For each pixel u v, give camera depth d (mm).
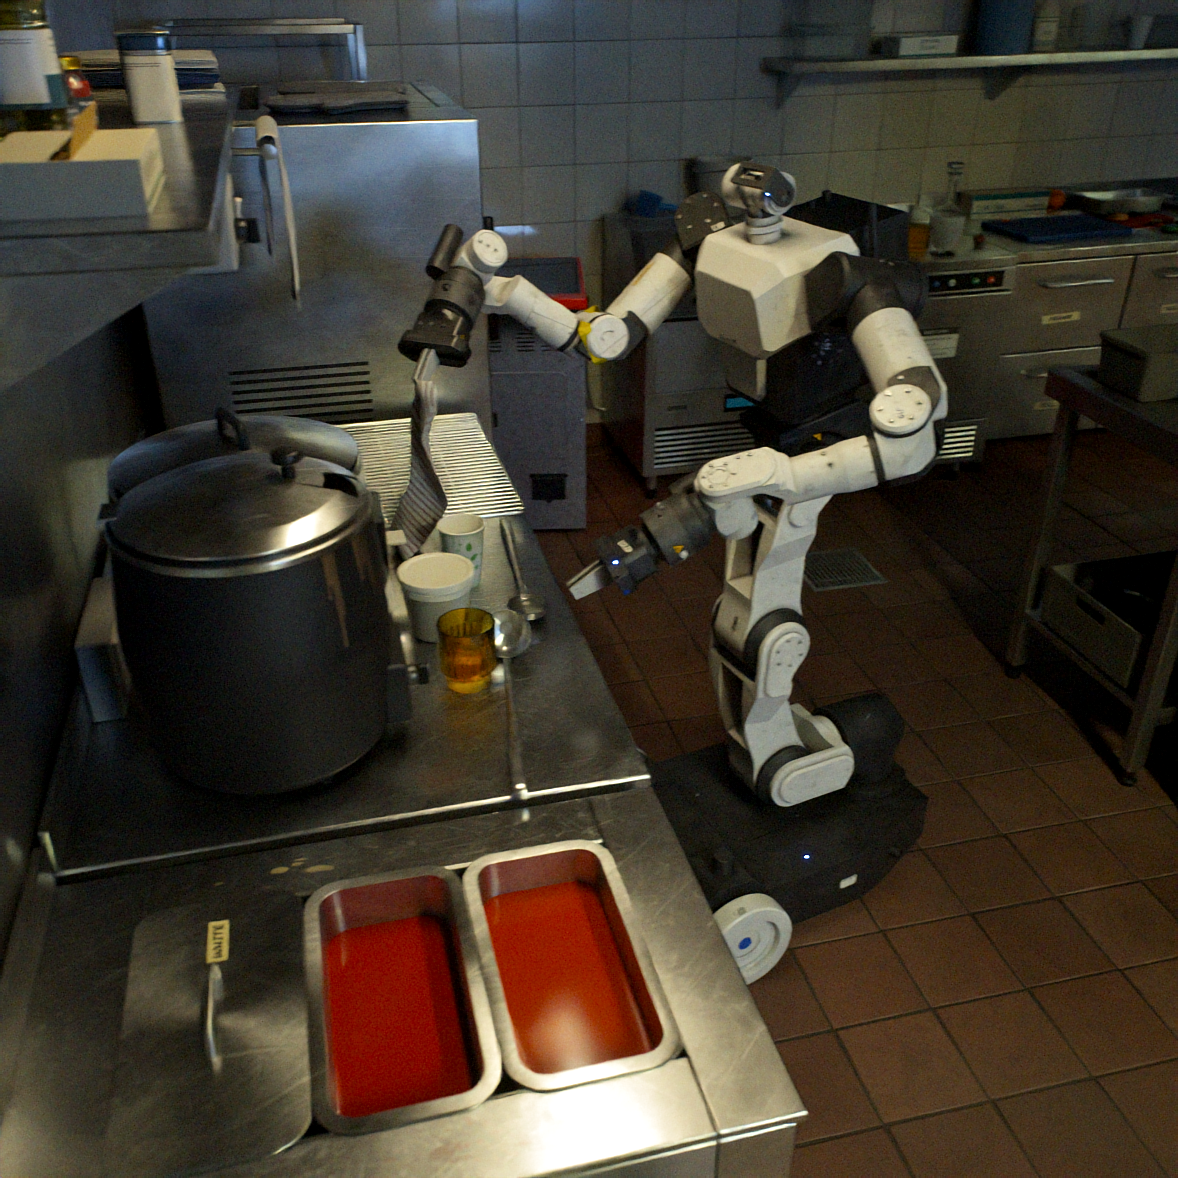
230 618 1269
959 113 4481
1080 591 2887
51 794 1351
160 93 1651
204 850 1356
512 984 1230
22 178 1046
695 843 2352
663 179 4319
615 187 4289
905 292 1704
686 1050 1103
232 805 1423
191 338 2432
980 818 2709
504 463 3903
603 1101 1054
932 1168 1935
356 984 1244
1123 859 2586
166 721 1364
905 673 3254
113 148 1117
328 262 2426
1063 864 2571
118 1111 1043
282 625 1290
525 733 1550
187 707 1328
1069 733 3003
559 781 1460
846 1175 1923
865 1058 2124
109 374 2202
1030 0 4093
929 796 2779
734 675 2347
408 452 2346
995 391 4284
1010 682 3211
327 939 1291
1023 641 3166
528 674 1678
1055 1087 2073
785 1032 2174
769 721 2317
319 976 1179
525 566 1976
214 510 1297
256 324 2450
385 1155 1009
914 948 2357
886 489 4380
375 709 1454
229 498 1314
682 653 3351
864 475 1555
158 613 1280
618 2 3995
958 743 2964
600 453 4707
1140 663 2739
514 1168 997
